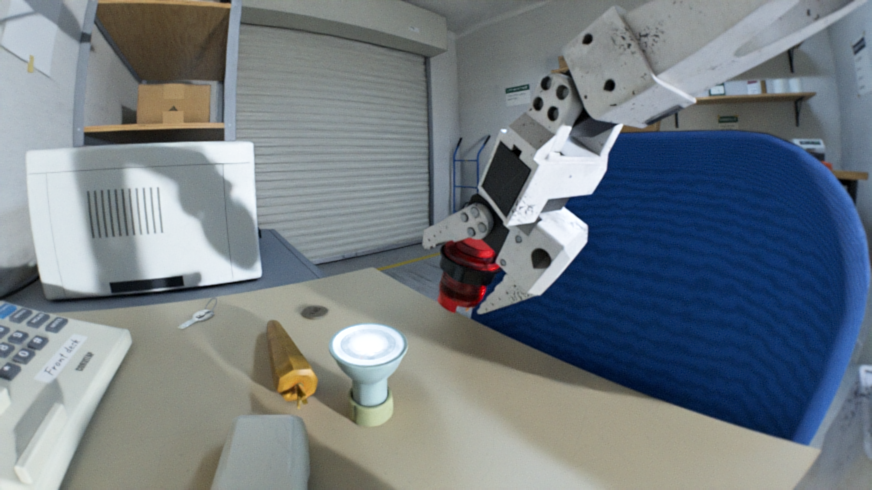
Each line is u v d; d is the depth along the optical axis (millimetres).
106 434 109
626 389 145
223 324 280
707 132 149
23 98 337
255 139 2228
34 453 55
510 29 2710
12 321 135
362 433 151
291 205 2415
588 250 221
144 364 191
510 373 197
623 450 98
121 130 654
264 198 2288
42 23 352
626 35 68
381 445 140
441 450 133
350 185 2700
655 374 148
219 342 245
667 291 156
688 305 139
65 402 102
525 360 210
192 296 378
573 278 230
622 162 203
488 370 205
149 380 173
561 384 171
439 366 218
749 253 105
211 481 102
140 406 143
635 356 166
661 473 71
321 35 2460
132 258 345
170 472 100
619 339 182
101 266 319
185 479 98
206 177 403
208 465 112
